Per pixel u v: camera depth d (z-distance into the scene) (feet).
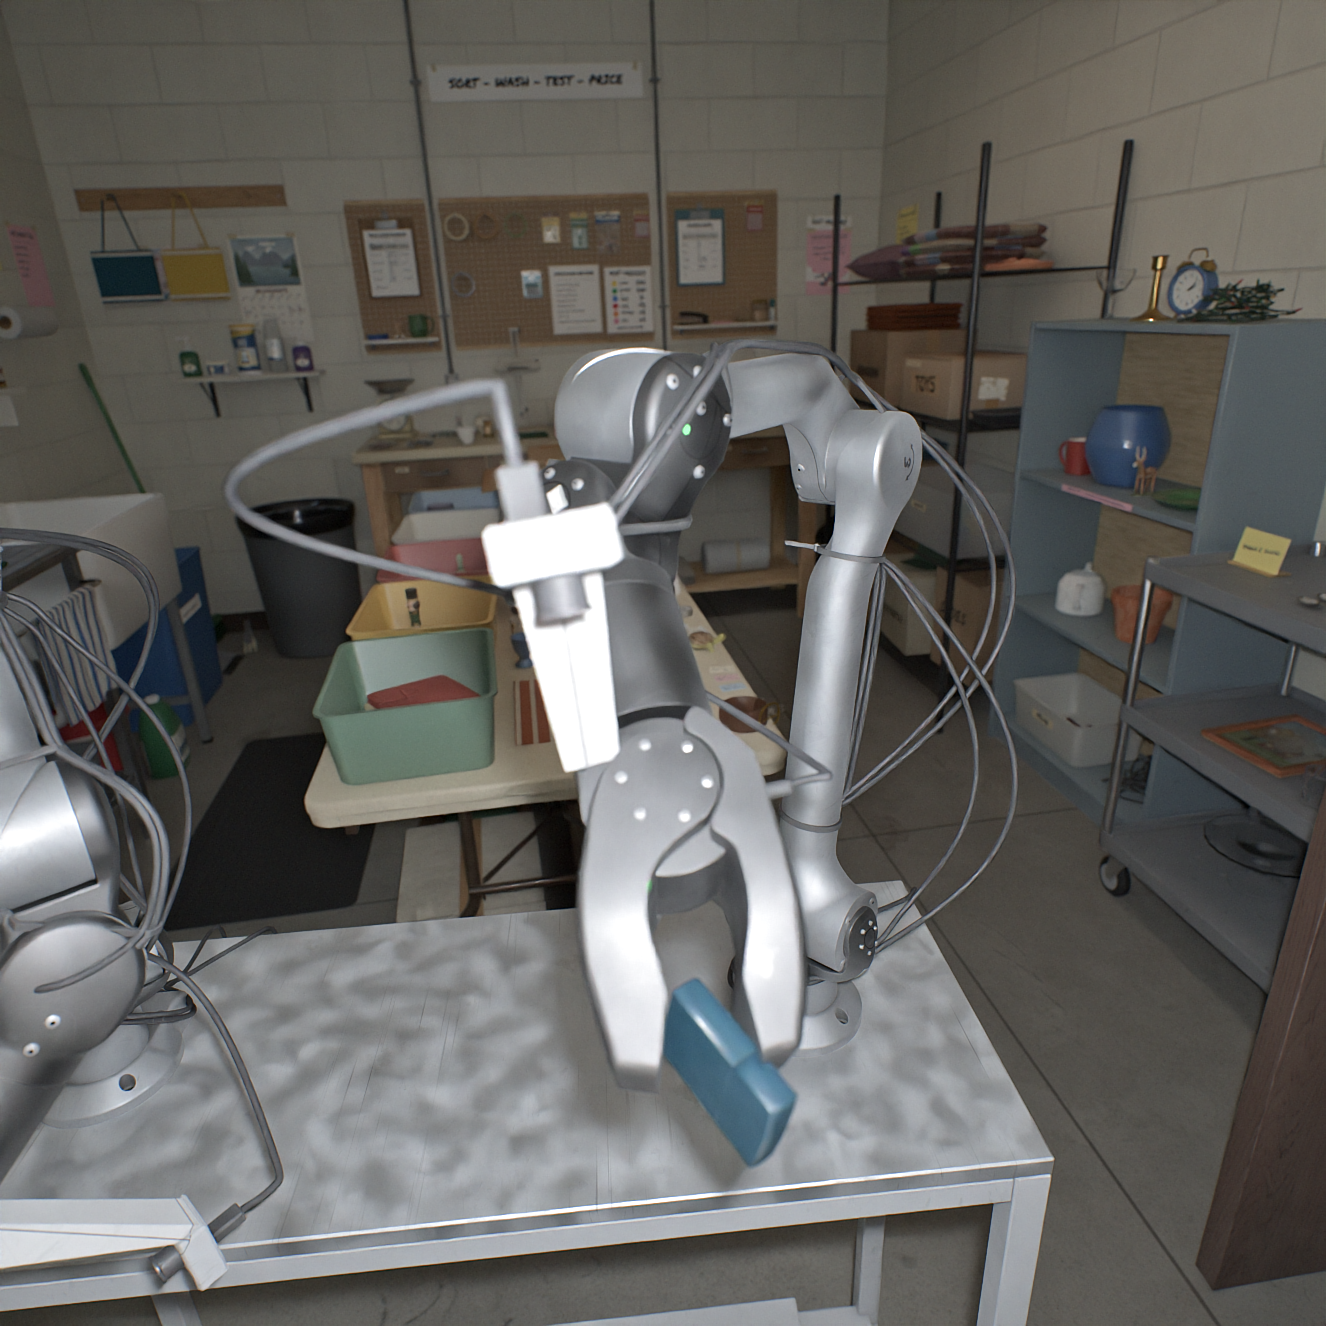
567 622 0.973
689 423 1.377
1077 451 8.350
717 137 12.880
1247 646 6.945
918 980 2.525
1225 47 7.038
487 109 12.280
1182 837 7.099
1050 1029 5.957
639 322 13.549
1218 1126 5.222
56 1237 1.436
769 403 1.633
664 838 1.050
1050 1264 4.524
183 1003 2.468
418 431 13.186
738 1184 1.965
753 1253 4.639
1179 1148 5.100
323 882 7.821
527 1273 4.591
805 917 2.191
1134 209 8.217
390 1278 4.596
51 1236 1.431
